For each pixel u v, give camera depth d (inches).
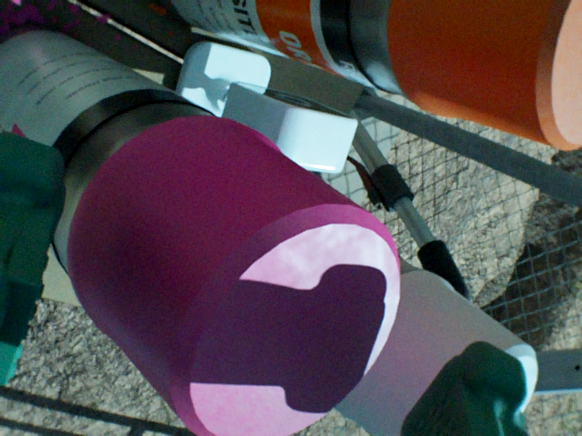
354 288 5.11
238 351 4.63
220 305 4.34
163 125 5.85
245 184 4.92
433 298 8.60
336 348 5.30
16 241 3.77
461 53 6.32
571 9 5.41
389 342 8.25
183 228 4.74
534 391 56.93
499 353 5.08
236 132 5.96
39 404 52.13
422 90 7.23
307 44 8.71
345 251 4.86
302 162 11.18
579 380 53.71
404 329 8.26
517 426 4.80
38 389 51.48
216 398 4.71
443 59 6.55
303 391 5.29
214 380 4.61
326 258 4.77
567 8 5.37
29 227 3.99
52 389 52.32
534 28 5.54
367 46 7.57
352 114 28.46
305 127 10.90
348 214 4.80
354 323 5.30
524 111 6.06
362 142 27.30
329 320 5.09
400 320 8.37
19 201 4.17
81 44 9.86
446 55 6.50
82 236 5.57
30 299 3.50
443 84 6.80
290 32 8.87
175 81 13.41
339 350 5.34
